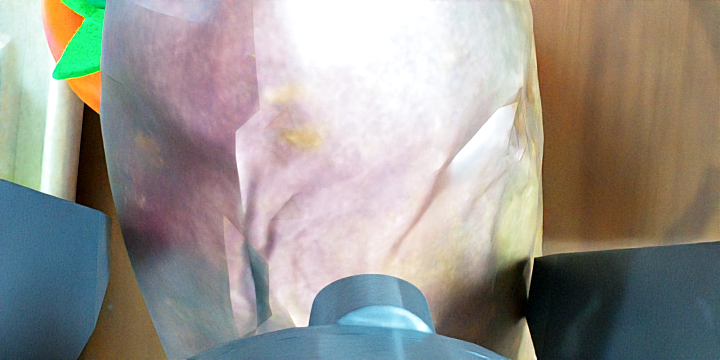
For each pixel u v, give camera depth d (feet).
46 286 0.507
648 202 0.789
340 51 0.484
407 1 0.489
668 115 0.778
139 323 0.980
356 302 0.308
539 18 0.812
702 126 0.769
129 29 0.517
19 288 0.473
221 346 0.302
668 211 0.784
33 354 0.500
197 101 0.504
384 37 0.489
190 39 0.495
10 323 0.467
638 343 0.498
